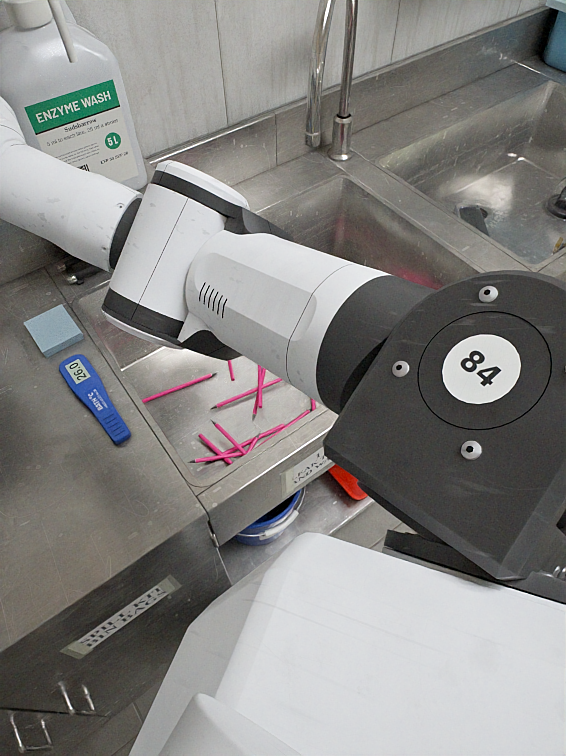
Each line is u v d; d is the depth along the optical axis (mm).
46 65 640
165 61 863
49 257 959
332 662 159
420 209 1051
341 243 1257
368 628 163
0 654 590
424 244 1022
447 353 211
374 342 252
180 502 688
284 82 1032
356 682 154
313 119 805
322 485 1453
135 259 372
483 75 1375
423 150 1233
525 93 1336
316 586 174
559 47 1366
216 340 378
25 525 673
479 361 202
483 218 1381
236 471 714
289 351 295
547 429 179
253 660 164
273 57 979
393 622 162
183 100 928
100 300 944
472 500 184
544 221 1364
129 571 655
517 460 181
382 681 153
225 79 950
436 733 142
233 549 1351
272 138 1088
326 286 286
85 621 688
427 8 1126
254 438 954
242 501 742
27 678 699
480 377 199
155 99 896
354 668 156
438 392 207
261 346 316
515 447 183
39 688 753
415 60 1187
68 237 402
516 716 141
